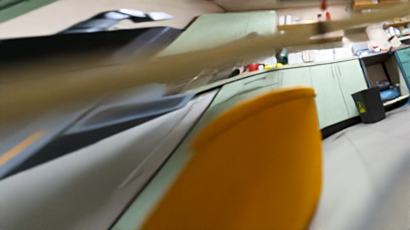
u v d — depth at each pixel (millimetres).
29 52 941
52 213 1086
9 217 1087
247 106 485
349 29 290
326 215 487
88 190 1108
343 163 662
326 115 1402
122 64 162
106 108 918
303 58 2210
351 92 1677
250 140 456
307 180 497
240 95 1299
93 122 902
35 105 151
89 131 915
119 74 158
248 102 491
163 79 164
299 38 232
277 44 209
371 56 2145
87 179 1122
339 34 282
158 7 1673
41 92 152
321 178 554
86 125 894
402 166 197
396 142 608
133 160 1144
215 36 1762
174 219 420
